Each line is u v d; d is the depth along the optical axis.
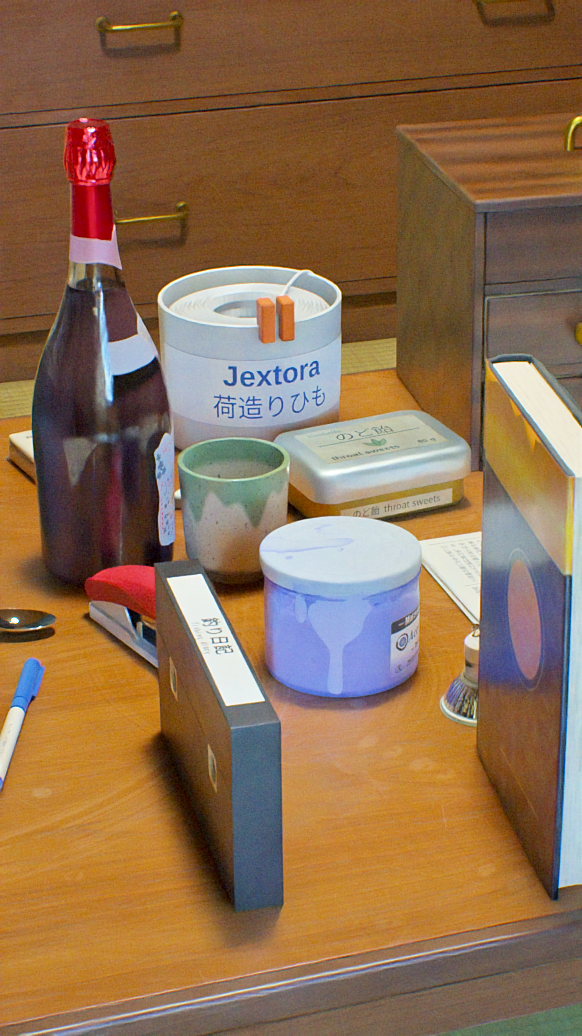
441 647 1.433
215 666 1.187
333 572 1.354
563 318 1.642
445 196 1.666
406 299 1.803
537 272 1.626
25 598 1.502
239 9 2.854
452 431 1.634
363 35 2.914
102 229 1.436
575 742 1.151
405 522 1.602
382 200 3.011
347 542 1.392
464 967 1.150
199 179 2.927
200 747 1.219
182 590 1.268
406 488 1.594
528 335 1.641
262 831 1.159
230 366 1.663
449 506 1.626
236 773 1.141
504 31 2.966
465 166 1.668
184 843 1.234
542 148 1.708
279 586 1.362
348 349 3.077
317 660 1.366
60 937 1.156
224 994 1.114
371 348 3.080
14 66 2.802
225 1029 1.119
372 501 1.591
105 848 1.230
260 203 2.964
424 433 1.626
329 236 3.009
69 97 2.837
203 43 2.858
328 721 1.351
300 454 1.596
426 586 1.511
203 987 1.119
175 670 1.270
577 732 1.149
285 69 2.902
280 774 1.148
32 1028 1.091
